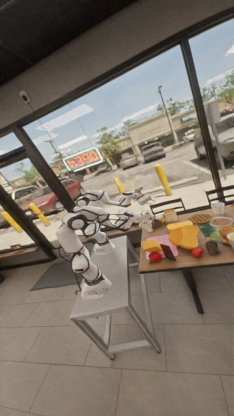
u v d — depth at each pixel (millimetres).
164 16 1315
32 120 1918
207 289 1498
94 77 1577
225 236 969
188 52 1405
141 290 1723
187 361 1085
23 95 1722
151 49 1435
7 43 1283
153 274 1874
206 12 1265
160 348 1187
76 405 1052
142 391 1019
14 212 2642
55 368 1312
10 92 1762
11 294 2474
